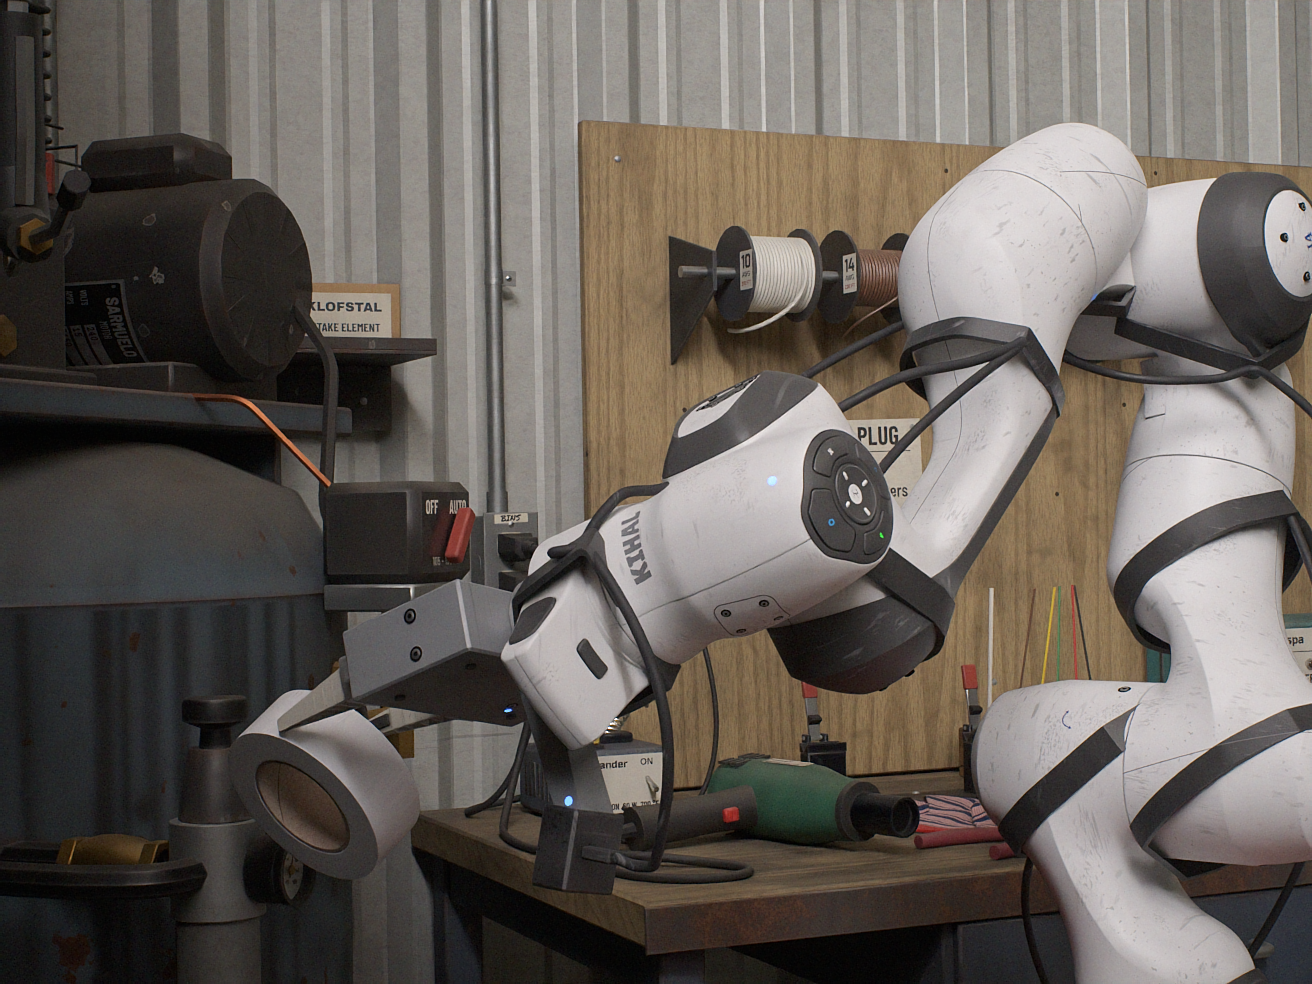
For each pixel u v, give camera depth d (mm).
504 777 2273
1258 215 1316
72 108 2104
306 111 2200
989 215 1252
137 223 1703
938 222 1267
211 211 1684
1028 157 1294
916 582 1137
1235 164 2621
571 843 1083
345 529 1564
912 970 1805
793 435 1052
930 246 1264
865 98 2468
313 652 1571
